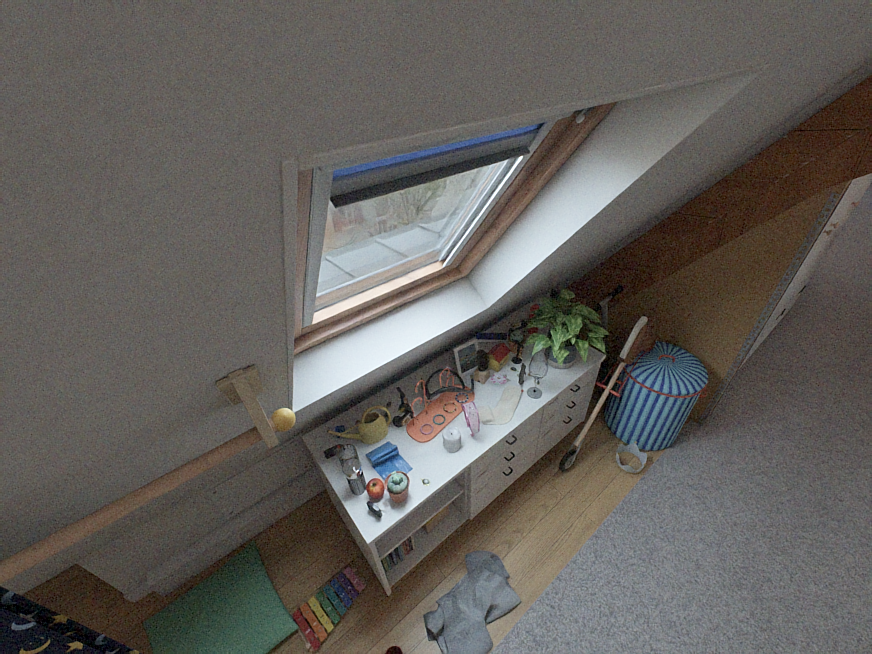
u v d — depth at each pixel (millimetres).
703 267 1879
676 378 1869
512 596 1579
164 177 185
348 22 167
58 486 512
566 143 864
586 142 882
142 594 1642
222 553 1755
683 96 702
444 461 1454
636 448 2087
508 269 1272
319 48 170
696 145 875
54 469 448
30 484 448
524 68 265
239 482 1708
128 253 215
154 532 1553
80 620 1594
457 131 285
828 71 977
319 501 1967
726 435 2187
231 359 449
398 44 191
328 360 1167
